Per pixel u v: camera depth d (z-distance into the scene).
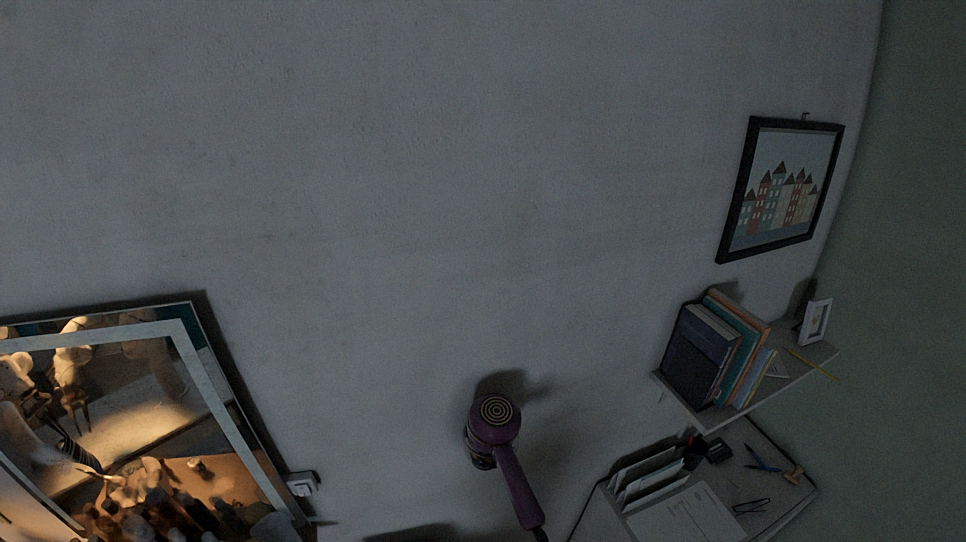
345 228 0.457
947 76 0.436
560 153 0.488
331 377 0.553
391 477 0.709
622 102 0.477
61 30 0.270
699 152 0.550
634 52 0.449
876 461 0.639
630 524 0.842
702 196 0.593
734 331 0.610
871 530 0.608
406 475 0.718
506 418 0.553
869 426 0.675
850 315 0.750
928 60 0.467
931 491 0.477
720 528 0.775
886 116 0.596
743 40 0.480
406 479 0.725
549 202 0.516
